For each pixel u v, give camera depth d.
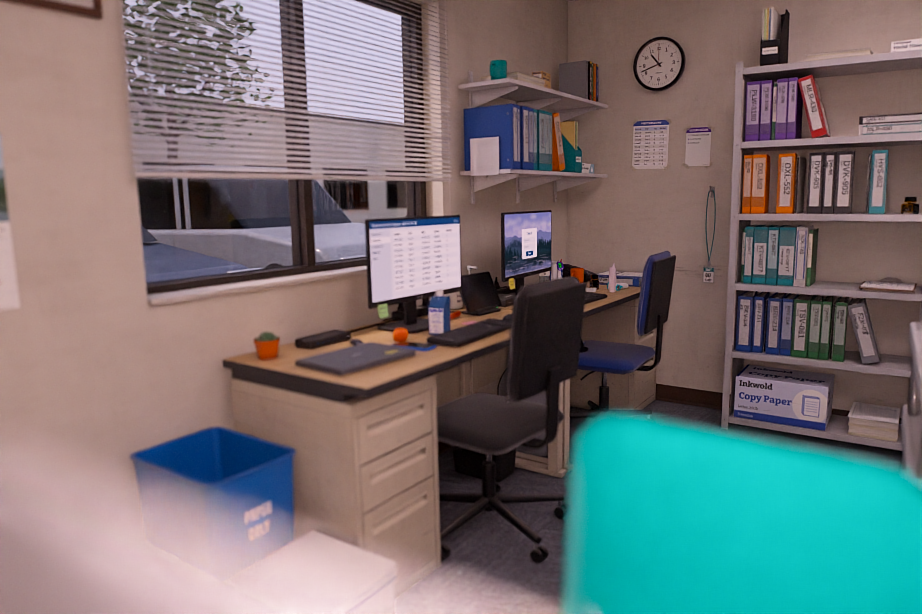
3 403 1.647
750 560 0.709
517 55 3.582
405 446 2.046
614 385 3.773
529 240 3.290
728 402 3.478
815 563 0.669
